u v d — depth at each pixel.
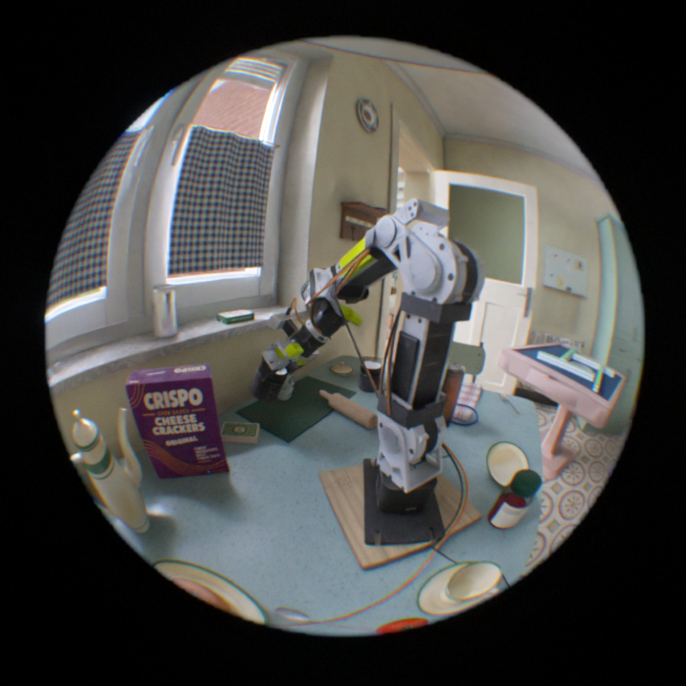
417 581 0.245
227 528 0.324
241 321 0.719
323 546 0.324
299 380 0.888
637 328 1.016
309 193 0.830
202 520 0.323
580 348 1.841
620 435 1.155
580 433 1.591
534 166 1.762
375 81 0.932
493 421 0.689
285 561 0.283
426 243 0.294
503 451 0.541
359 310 1.286
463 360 1.310
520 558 0.216
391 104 1.130
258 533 0.330
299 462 0.522
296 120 0.784
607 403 0.739
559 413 1.381
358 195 1.070
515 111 1.057
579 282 1.835
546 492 1.081
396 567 0.280
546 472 1.242
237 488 0.422
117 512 0.175
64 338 0.304
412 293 0.323
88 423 0.203
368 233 0.366
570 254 1.831
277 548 0.307
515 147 1.789
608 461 0.949
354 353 1.331
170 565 0.171
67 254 0.254
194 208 0.583
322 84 0.684
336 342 1.164
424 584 0.223
